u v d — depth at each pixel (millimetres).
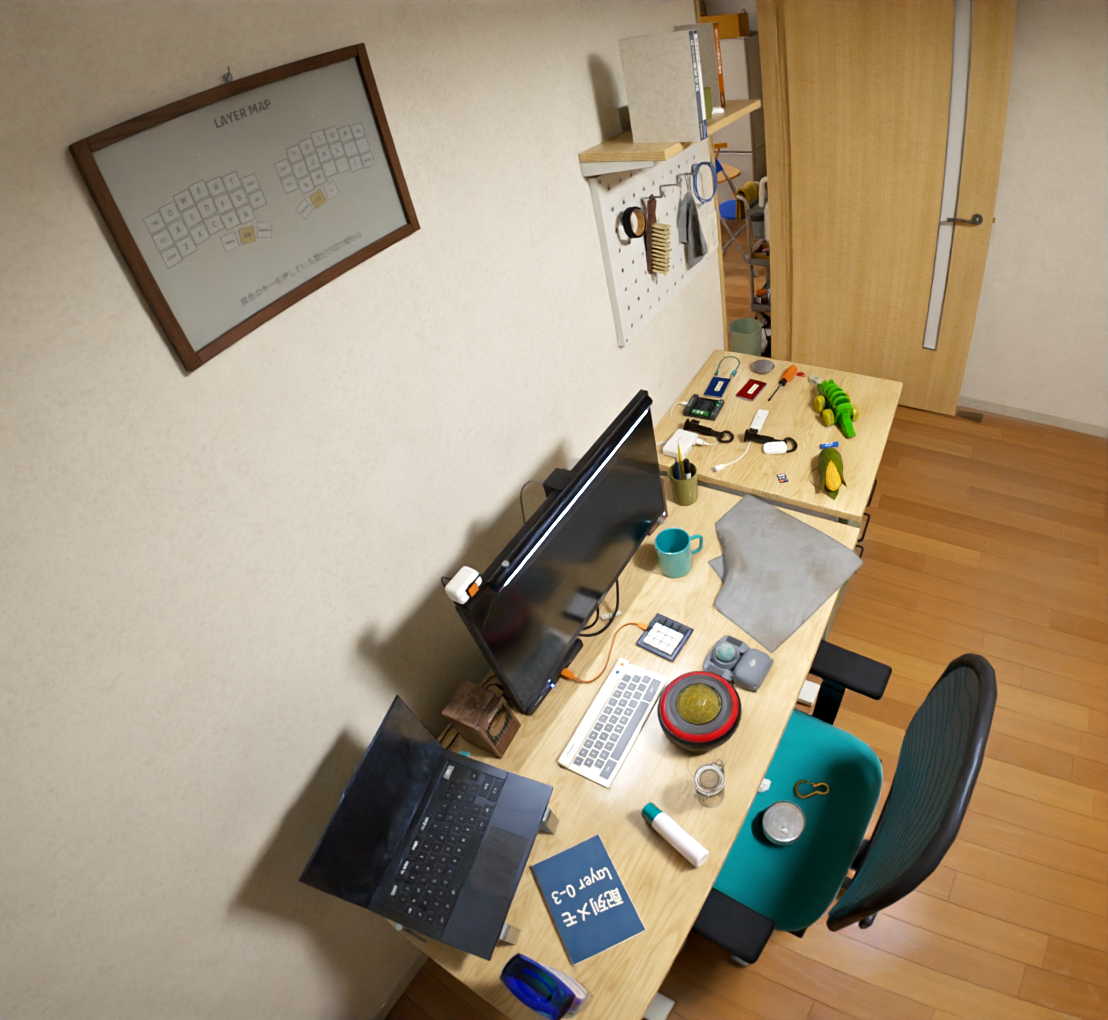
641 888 853
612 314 1406
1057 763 1408
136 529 599
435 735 1178
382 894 785
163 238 548
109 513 567
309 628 853
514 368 1146
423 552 1042
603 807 971
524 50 941
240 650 752
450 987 1258
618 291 1366
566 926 813
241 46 557
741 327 3173
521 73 952
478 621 818
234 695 752
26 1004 468
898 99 1910
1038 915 1126
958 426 2575
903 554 2107
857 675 1158
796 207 2412
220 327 635
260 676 787
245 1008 810
